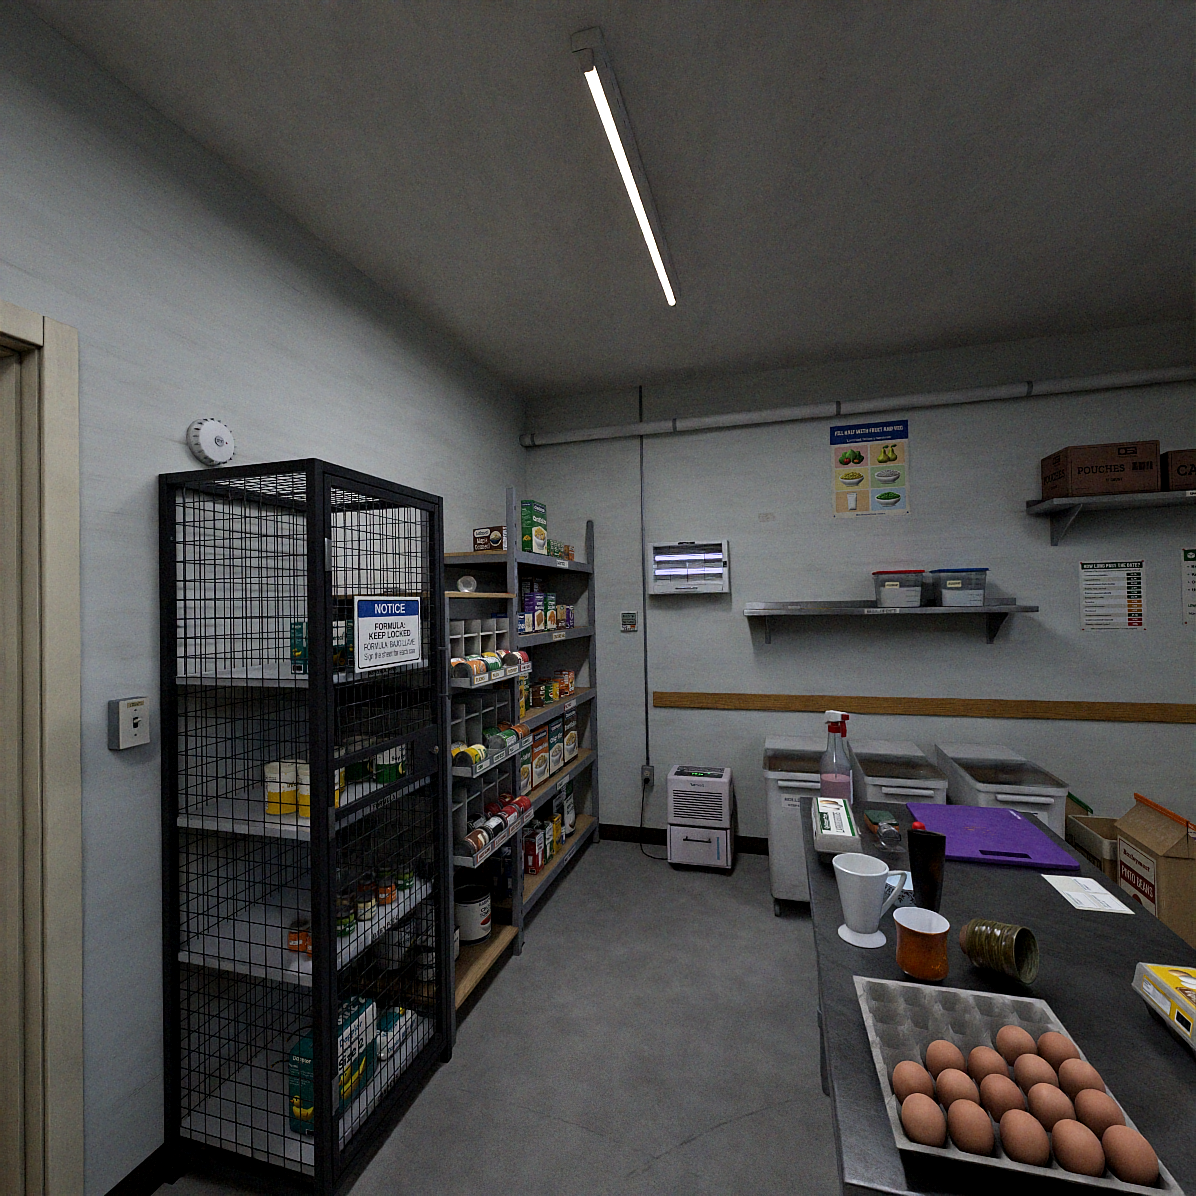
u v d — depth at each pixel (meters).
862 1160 0.656
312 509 1.442
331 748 1.474
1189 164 1.884
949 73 1.540
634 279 2.493
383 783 1.681
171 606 1.582
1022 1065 0.719
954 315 2.865
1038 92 1.604
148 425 1.566
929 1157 0.649
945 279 2.539
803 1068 1.898
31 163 1.330
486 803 2.433
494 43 1.435
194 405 1.691
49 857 1.318
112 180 1.493
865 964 1.008
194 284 1.700
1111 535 3.030
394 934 2.219
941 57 1.494
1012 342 3.160
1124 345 3.021
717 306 2.734
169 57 1.455
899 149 1.798
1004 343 3.170
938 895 1.076
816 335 3.054
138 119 1.558
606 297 2.635
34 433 1.327
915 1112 0.655
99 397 1.453
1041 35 1.441
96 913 1.422
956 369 3.233
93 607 1.430
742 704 3.519
